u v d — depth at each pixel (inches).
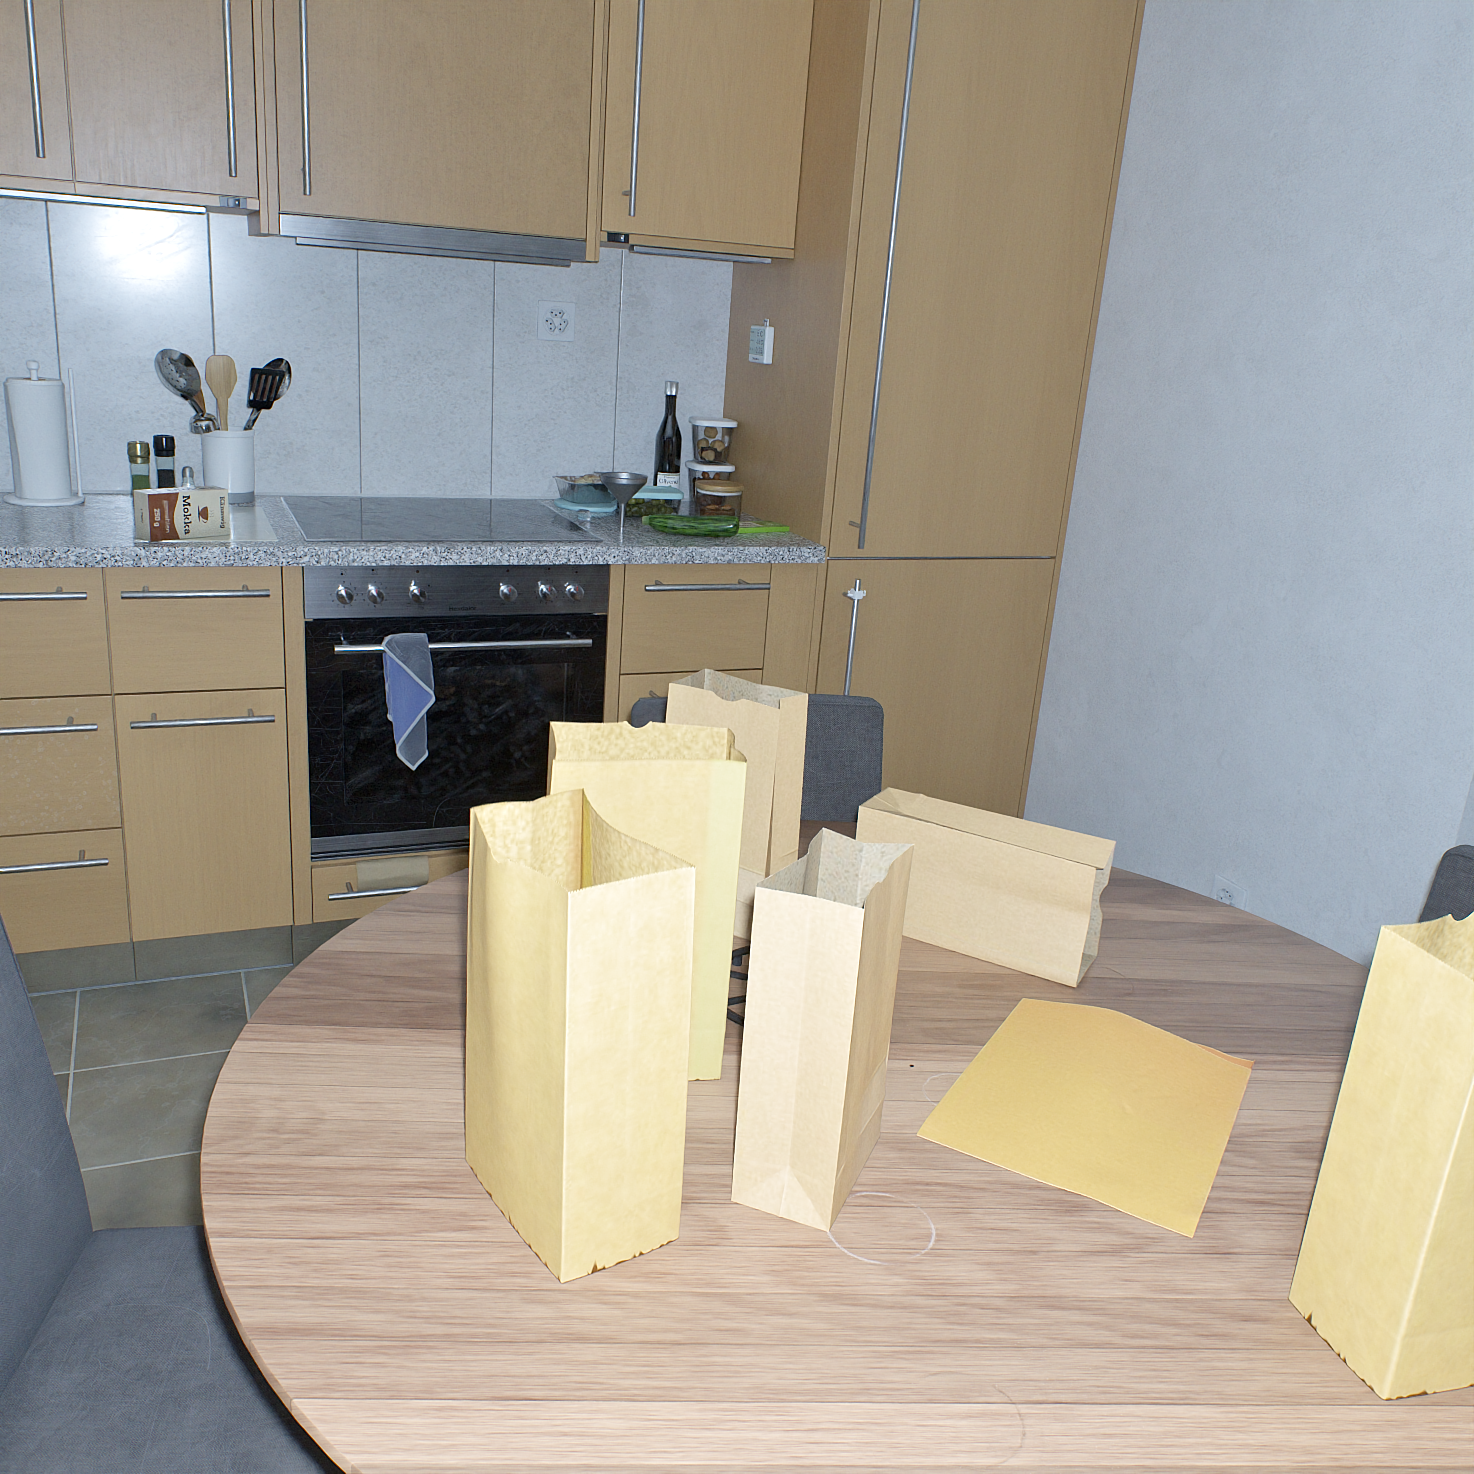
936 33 103.41
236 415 114.25
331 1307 33.22
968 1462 30.11
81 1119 88.46
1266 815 102.64
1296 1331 34.88
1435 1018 31.21
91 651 94.03
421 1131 40.37
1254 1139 43.16
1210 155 103.99
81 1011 101.08
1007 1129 42.40
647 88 105.88
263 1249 35.01
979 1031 48.47
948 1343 33.58
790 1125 37.29
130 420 111.24
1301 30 95.21
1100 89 110.24
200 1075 94.26
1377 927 93.69
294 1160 38.61
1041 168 110.44
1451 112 84.75
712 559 108.86
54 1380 45.02
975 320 112.52
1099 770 120.83
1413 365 88.40
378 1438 29.57
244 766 100.71
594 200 107.02
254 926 104.96
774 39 108.47
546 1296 34.13
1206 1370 33.33
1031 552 122.16
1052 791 127.47
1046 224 112.24
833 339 109.20
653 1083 34.39
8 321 105.69
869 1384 32.10
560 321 122.18
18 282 105.12
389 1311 33.24
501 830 36.62
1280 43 97.01
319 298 113.86
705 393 129.74
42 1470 41.63
